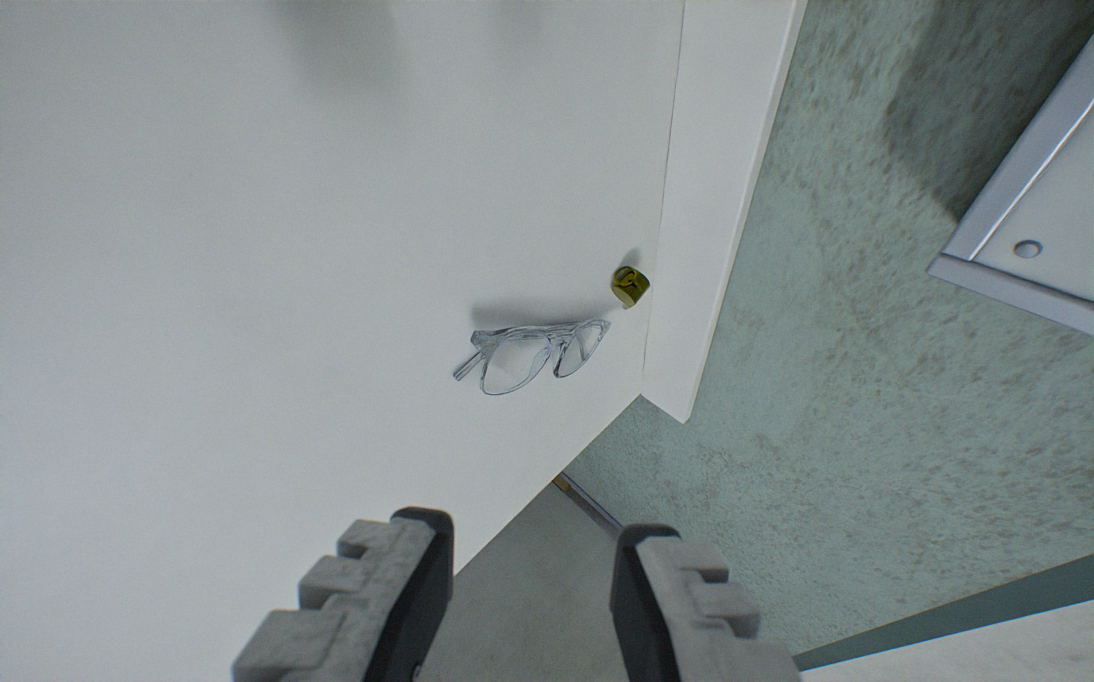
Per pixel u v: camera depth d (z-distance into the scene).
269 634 0.062
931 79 0.195
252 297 0.157
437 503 0.319
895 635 0.459
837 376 0.323
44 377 0.127
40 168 0.107
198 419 0.165
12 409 0.126
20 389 0.125
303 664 0.058
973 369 0.253
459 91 0.172
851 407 0.330
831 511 0.417
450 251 0.209
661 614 0.073
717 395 0.438
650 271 0.372
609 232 0.297
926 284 0.245
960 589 0.358
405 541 0.084
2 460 0.130
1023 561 0.302
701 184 0.292
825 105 0.229
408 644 0.072
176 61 0.114
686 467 0.575
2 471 0.132
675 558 0.084
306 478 0.218
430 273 0.208
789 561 0.526
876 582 0.431
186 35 0.113
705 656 0.065
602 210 0.279
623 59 0.225
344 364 0.199
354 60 0.142
